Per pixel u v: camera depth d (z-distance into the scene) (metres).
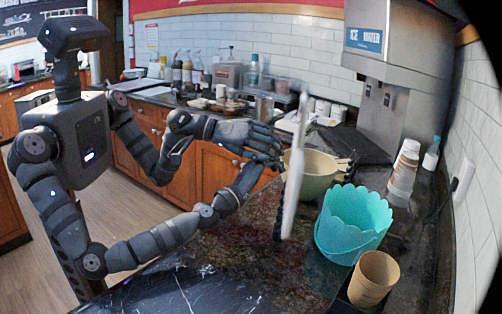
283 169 0.652
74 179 0.640
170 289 0.530
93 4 3.144
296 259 0.599
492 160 0.332
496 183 0.289
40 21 3.669
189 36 2.236
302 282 0.537
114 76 3.842
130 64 2.972
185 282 0.547
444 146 0.942
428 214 0.693
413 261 0.540
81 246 0.483
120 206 2.312
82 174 0.660
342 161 0.972
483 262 0.254
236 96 1.680
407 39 0.749
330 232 0.566
